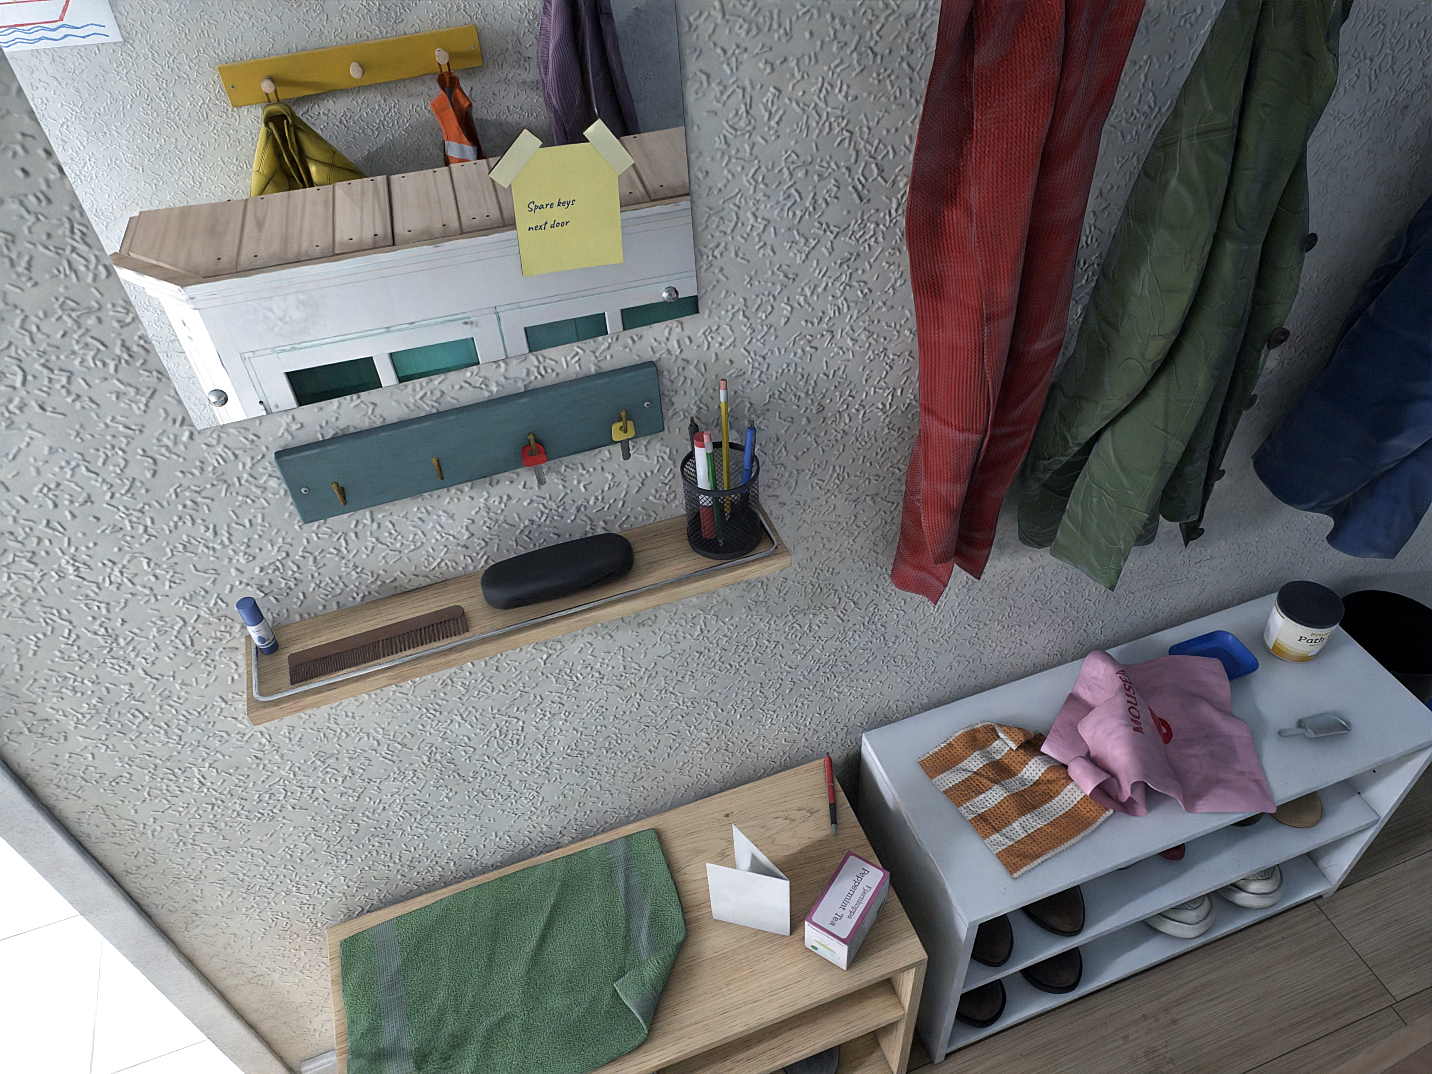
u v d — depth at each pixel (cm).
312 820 127.4
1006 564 143.3
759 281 99.3
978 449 105.8
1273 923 181.9
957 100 83.1
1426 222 117.9
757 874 126.7
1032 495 124.0
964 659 155.3
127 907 123.8
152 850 121.0
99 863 119.3
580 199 87.1
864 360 110.4
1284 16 82.1
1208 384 102.4
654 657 130.0
